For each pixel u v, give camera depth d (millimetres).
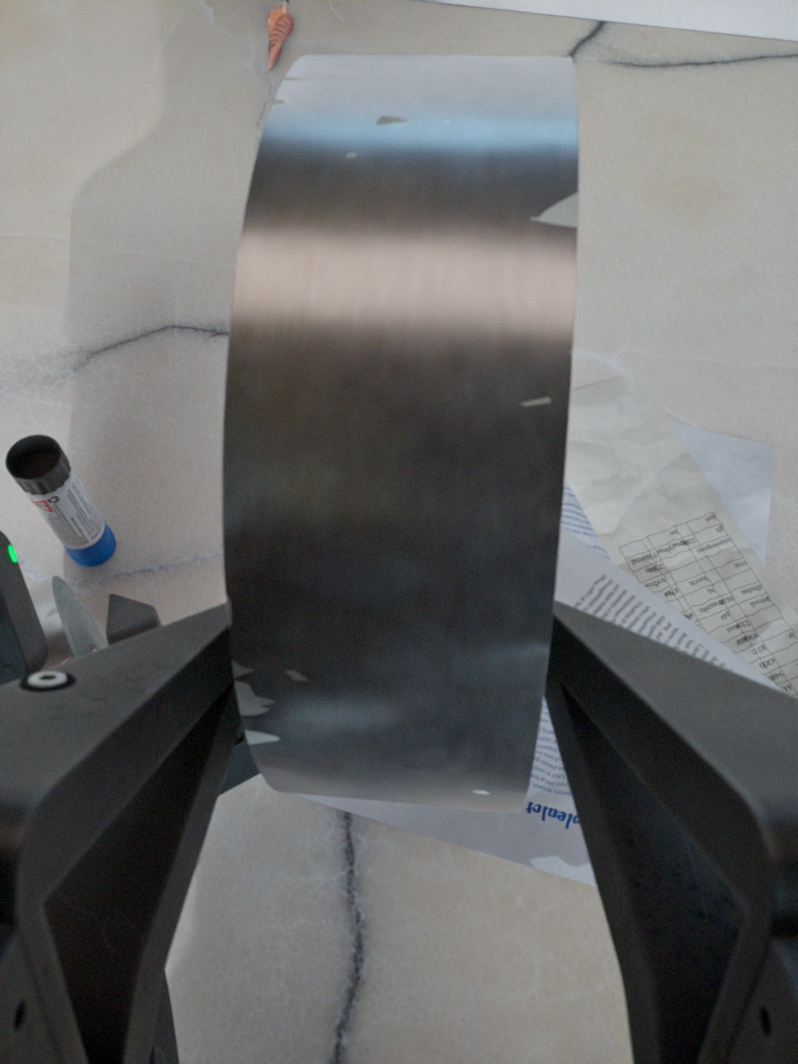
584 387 542
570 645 123
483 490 103
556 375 101
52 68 684
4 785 73
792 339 564
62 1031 78
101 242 594
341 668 114
